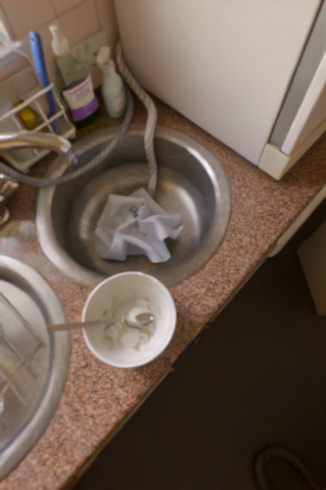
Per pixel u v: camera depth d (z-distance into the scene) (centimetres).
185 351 143.6
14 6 57.3
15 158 71.1
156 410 134.1
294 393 136.6
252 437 130.1
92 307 55.5
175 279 62.6
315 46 45.0
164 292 55.6
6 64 60.6
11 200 70.3
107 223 83.4
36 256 65.0
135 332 57.7
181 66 66.6
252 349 143.9
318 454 127.7
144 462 126.8
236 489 123.2
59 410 53.8
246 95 59.7
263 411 133.9
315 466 126.1
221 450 128.3
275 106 56.8
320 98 51.1
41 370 59.1
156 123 79.2
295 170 73.4
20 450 51.2
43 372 58.9
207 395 136.4
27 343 61.0
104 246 81.7
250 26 49.3
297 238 165.9
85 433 52.4
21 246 65.9
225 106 65.8
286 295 153.8
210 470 125.6
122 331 57.8
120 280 57.3
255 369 140.5
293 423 132.1
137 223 84.6
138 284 59.0
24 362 59.1
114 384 55.4
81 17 68.3
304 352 143.3
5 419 55.9
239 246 65.8
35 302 64.0
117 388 55.1
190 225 84.9
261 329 147.4
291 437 130.1
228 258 64.7
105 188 88.5
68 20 66.6
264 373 139.8
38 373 58.9
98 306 57.2
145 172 89.4
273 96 55.6
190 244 82.5
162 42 65.5
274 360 142.0
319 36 43.6
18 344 61.0
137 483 124.0
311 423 132.0
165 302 57.4
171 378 139.1
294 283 156.2
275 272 158.5
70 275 63.0
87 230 84.1
